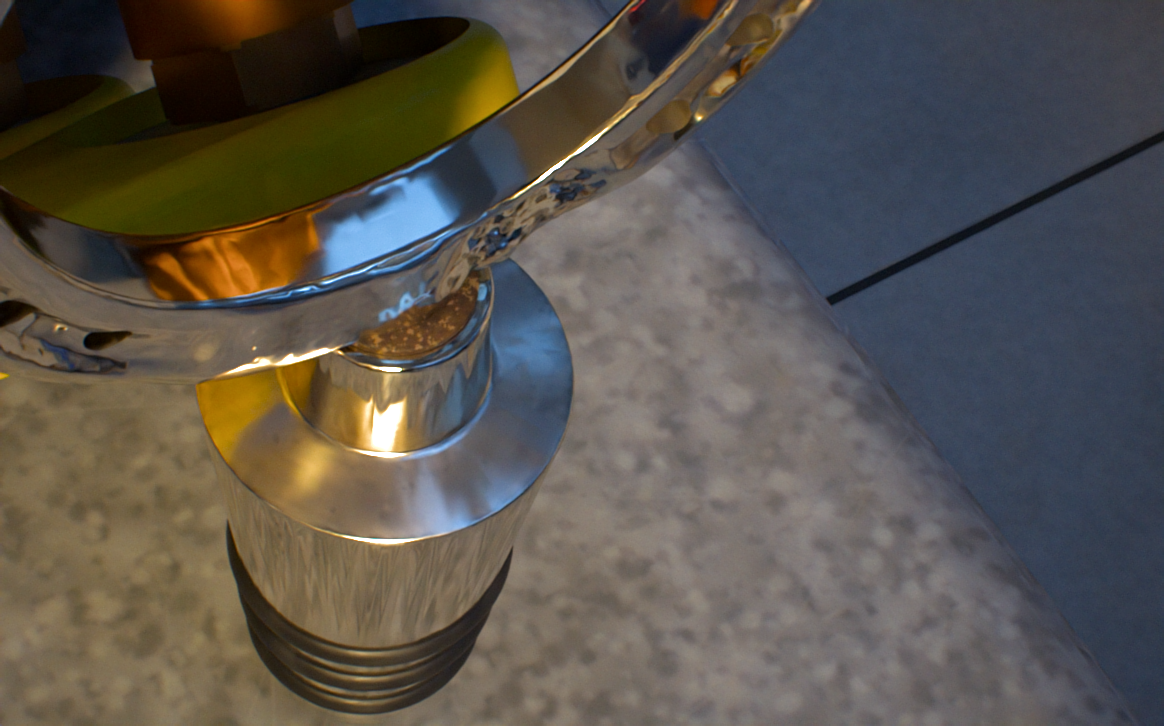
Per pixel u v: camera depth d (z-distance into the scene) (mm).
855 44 1362
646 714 193
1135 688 1189
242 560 173
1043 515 1231
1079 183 1325
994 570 201
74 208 150
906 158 1328
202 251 141
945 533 202
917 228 1307
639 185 215
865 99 1345
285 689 190
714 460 203
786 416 205
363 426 155
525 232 151
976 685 195
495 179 146
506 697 193
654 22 143
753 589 198
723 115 1336
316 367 153
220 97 171
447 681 187
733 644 196
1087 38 1371
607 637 195
